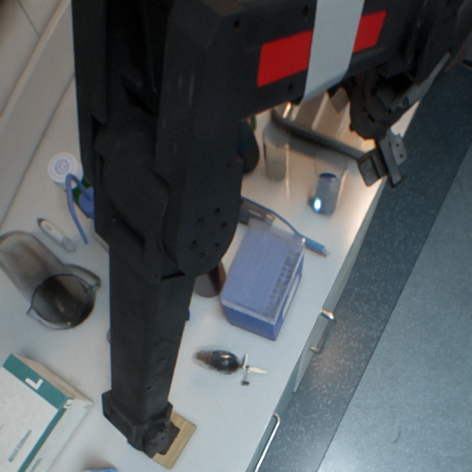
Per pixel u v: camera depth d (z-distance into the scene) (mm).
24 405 449
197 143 132
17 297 508
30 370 446
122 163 157
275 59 145
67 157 394
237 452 509
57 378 494
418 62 218
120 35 139
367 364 1382
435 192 1342
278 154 488
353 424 1393
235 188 171
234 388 505
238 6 104
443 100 1323
